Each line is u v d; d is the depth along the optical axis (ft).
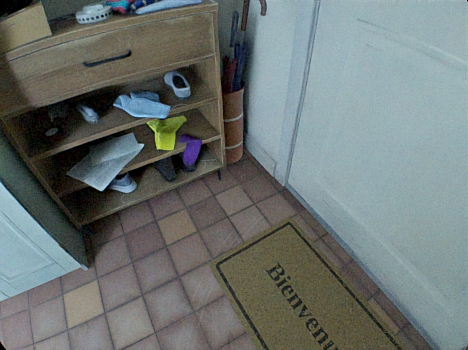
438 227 2.114
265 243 3.648
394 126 2.189
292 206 4.137
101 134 2.804
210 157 4.382
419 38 1.704
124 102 3.107
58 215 3.087
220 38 3.949
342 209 3.302
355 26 2.125
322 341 2.731
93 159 3.394
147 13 2.275
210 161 4.309
